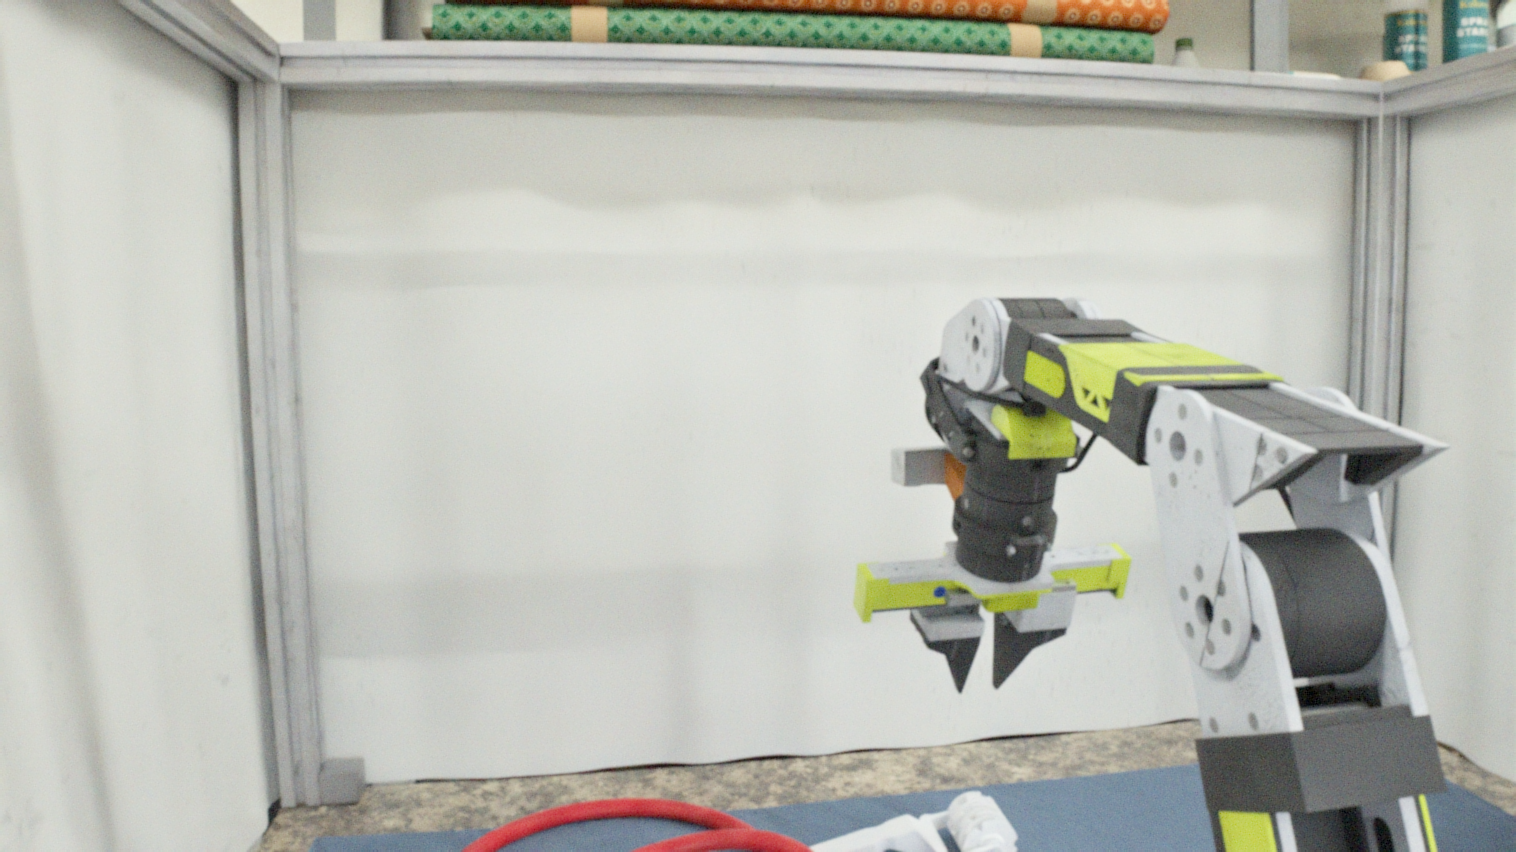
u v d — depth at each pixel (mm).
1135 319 1119
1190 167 1117
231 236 930
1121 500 1137
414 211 998
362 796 1018
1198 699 374
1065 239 1103
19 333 560
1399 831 334
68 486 613
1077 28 1227
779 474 1084
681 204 1034
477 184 1000
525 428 1031
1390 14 1521
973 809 890
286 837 931
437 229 1001
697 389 1056
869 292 1077
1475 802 943
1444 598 1085
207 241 854
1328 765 318
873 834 881
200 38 785
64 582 600
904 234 1072
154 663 723
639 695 1089
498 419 1026
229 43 787
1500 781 985
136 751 693
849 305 1076
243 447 956
